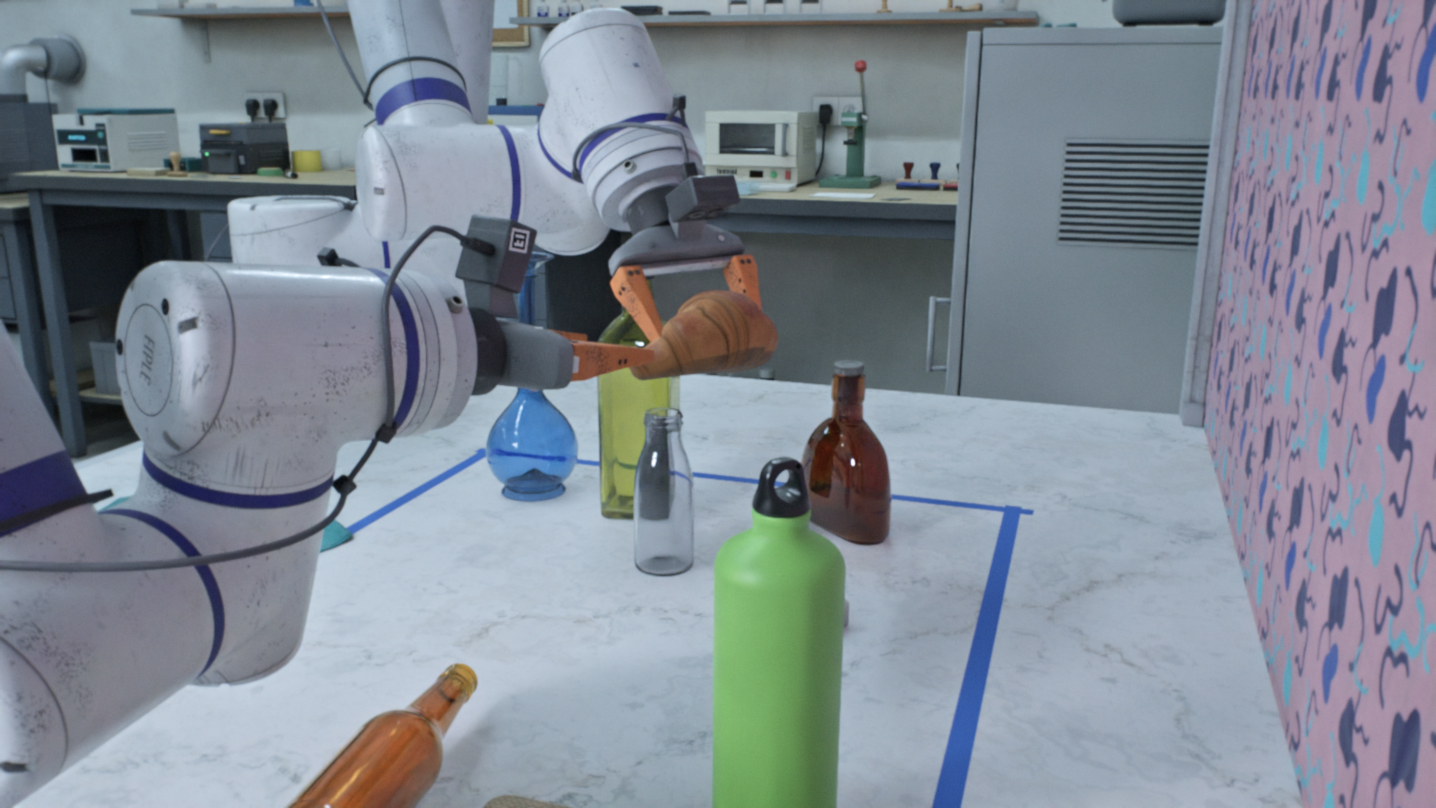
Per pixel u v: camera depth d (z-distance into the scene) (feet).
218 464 1.972
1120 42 5.884
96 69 13.661
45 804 2.463
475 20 4.745
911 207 9.152
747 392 5.897
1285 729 2.760
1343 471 2.406
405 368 2.117
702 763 2.630
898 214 9.194
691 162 3.009
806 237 11.754
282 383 1.946
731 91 11.601
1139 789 2.542
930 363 6.661
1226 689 2.973
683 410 5.554
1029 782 2.565
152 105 13.566
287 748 2.679
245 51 13.041
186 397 1.859
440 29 3.601
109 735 1.762
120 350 2.005
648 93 3.163
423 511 4.196
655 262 3.101
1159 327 6.174
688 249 3.109
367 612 3.380
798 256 11.827
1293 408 3.057
